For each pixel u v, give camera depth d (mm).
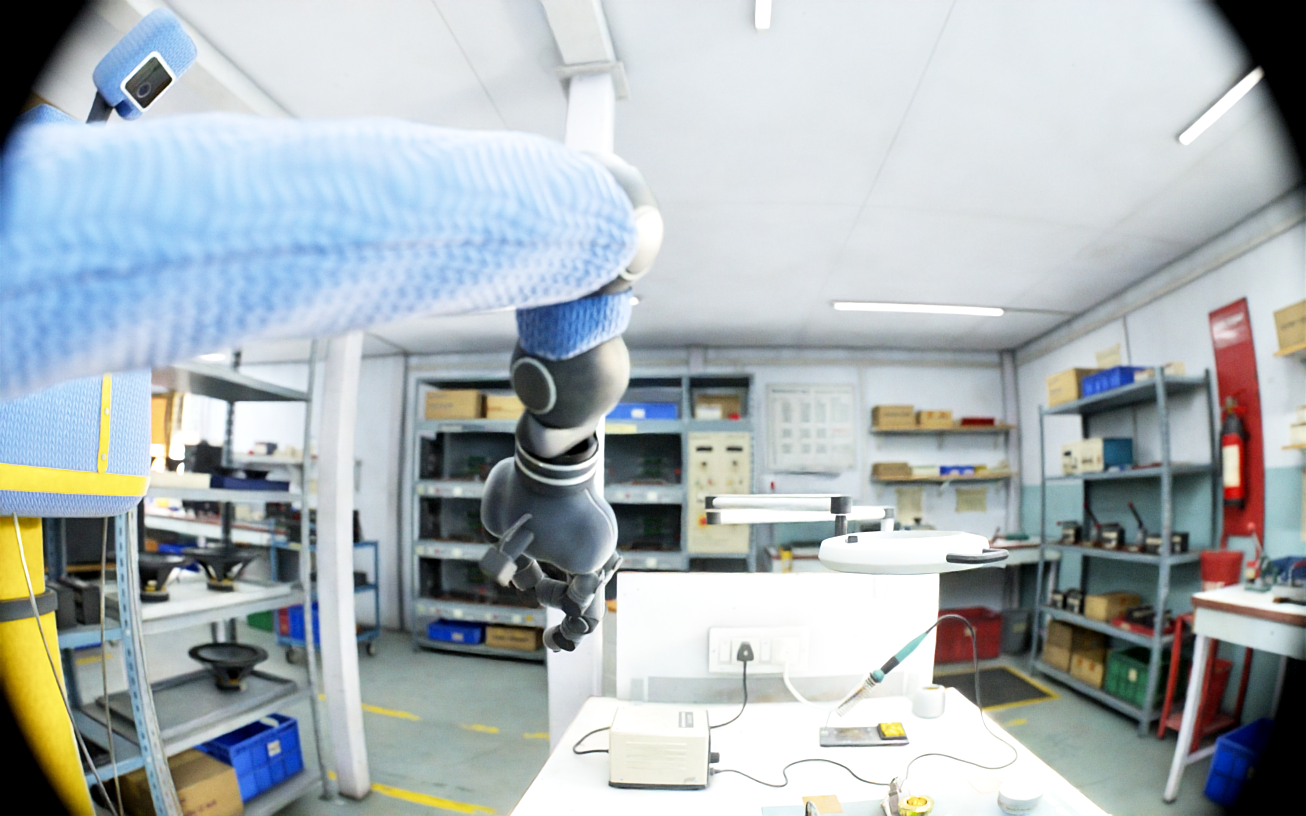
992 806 586
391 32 1251
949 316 3668
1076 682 2611
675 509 4537
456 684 3471
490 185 242
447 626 4211
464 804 1956
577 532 440
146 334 148
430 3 1167
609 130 1417
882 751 832
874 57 1361
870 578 1125
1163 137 1360
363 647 4055
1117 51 1067
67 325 119
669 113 1714
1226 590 1399
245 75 1284
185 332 162
